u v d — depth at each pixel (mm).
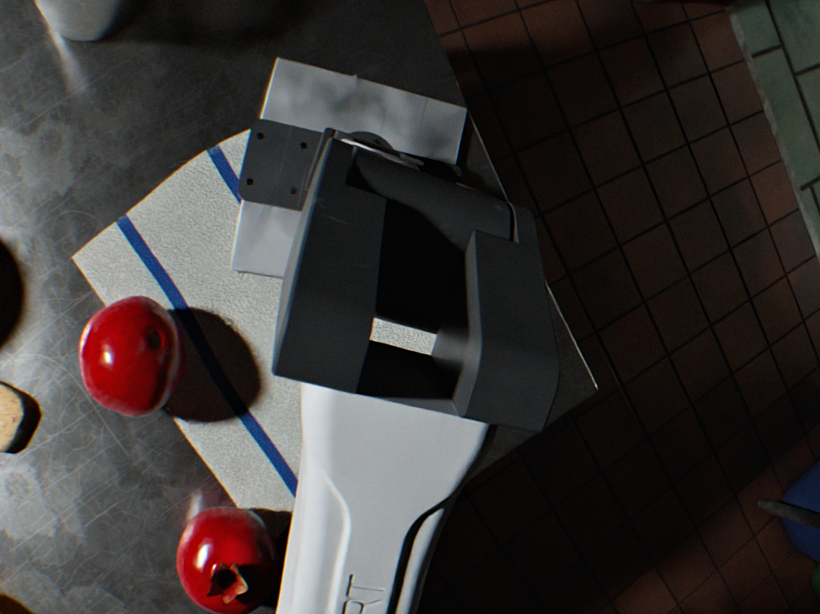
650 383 1820
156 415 443
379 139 504
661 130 1810
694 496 1924
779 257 2112
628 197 1754
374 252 202
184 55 440
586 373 727
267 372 511
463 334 225
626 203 1751
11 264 346
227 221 481
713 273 1945
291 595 199
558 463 1647
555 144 1611
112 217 410
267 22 487
